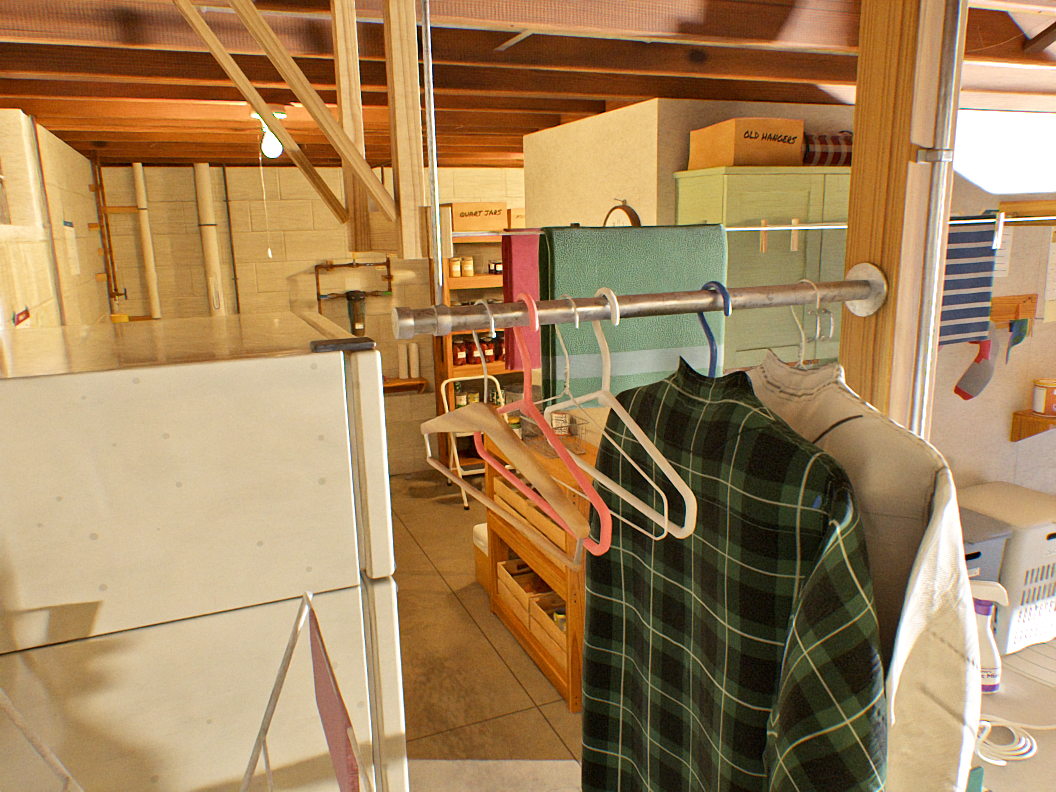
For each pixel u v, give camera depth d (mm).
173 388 1221
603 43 2112
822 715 820
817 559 775
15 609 1196
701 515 976
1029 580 3207
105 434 1197
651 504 1081
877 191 1027
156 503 1244
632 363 1553
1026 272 3470
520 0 1600
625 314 914
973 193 3258
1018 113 3268
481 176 5734
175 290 5108
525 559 3288
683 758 1089
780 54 2328
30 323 2317
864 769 816
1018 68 2697
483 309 848
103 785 1297
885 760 833
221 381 1246
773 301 989
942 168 982
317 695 1221
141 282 5024
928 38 962
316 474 1332
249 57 2159
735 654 930
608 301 903
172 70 2096
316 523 1348
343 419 1332
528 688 3170
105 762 1291
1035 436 3707
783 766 836
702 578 988
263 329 1609
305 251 5368
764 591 887
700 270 1573
